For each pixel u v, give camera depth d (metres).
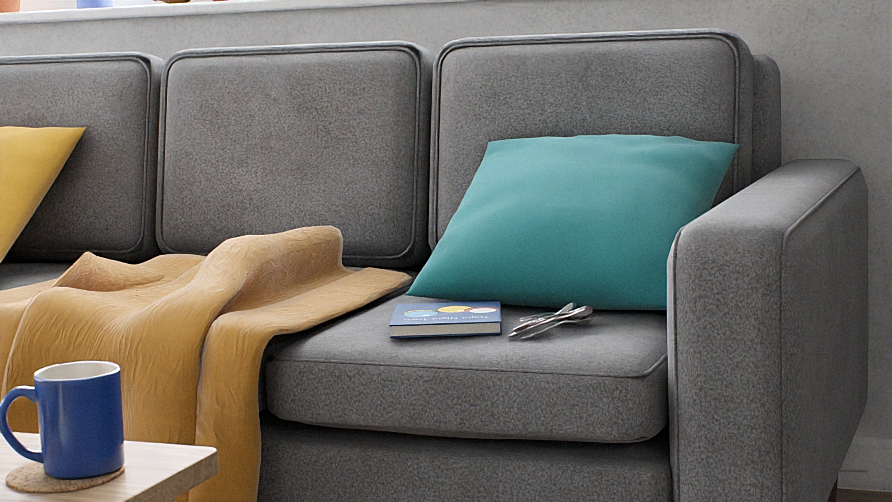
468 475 1.899
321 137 2.571
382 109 2.532
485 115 2.448
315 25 2.875
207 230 2.657
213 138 2.648
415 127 2.537
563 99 2.397
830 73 2.527
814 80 2.539
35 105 2.804
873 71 2.501
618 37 2.409
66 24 3.087
